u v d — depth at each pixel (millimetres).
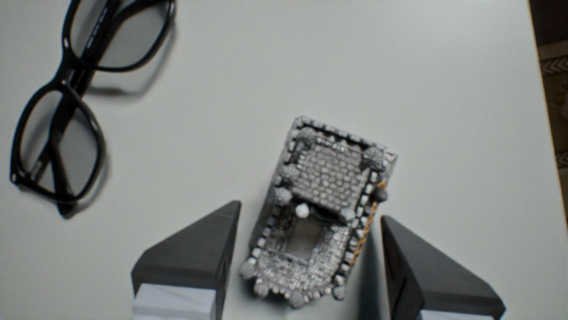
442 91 184
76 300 218
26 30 211
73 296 218
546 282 184
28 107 191
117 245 212
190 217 205
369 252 194
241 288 204
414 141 187
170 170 205
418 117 186
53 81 187
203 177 203
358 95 189
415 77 185
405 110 187
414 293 126
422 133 186
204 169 203
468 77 182
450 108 184
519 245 184
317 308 200
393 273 152
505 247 185
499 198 184
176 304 113
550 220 181
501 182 183
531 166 181
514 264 185
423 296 120
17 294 223
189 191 204
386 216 175
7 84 214
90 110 191
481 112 182
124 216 210
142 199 208
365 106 189
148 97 204
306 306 200
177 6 183
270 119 196
